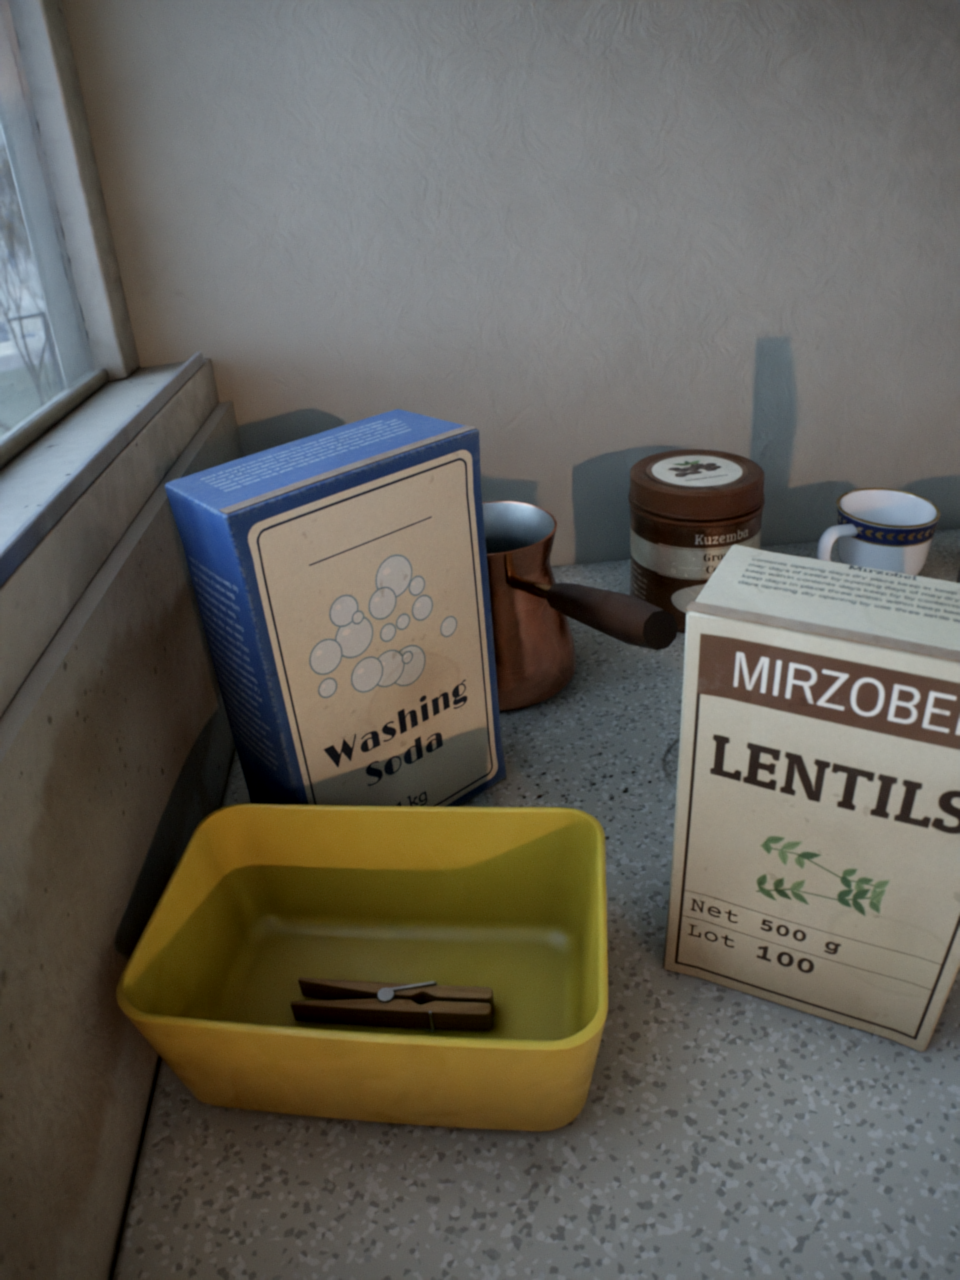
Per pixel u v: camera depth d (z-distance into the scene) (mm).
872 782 232
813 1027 284
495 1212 242
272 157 475
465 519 347
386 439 333
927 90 467
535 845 316
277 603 304
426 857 324
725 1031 288
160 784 348
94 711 290
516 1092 243
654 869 359
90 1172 236
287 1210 248
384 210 494
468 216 499
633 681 482
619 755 427
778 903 270
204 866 315
